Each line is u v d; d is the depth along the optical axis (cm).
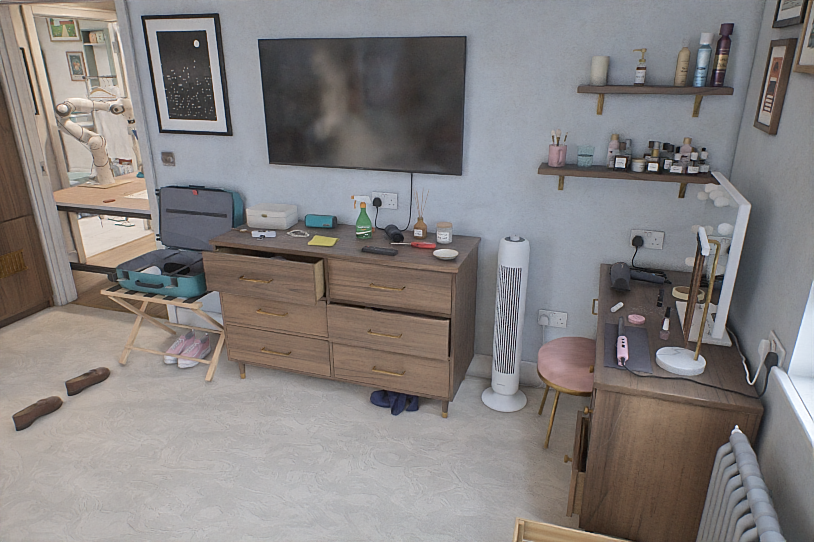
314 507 229.1
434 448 263.6
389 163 291.8
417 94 275.0
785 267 165.4
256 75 305.0
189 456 258.6
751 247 202.6
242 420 284.3
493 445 265.5
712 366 185.1
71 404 297.9
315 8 282.3
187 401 300.2
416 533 216.4
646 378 178.3
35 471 249.4
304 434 273.6
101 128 622.4
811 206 151.1
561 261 286.2
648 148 255.5
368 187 306.4
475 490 237.9
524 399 298.3
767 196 190.8
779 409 157.0
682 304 227.9
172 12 308.1
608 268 271.7
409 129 282.2
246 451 261.9
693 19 233.5
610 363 186.5
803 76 169.2
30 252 392.4
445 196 294.1
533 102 264.5
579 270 284.8
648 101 249.0
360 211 312.9
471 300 293.6
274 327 295.9
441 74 268.1
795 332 151.9
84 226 615.6
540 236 285.2
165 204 339.9
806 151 159.5
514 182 280.1
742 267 211.3
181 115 326.8
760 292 186.2
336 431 275.8
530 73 260.6
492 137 276.1
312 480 243.7
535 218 282.9
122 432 275.4
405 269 259.4
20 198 381.2
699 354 192.6
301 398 302.7
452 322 261.1
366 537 214.6
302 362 298.0
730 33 223.7
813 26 160.6
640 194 263.3
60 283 414.1
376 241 286.4
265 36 295.7
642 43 242.2
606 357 190.3
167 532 217.1
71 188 459.4
